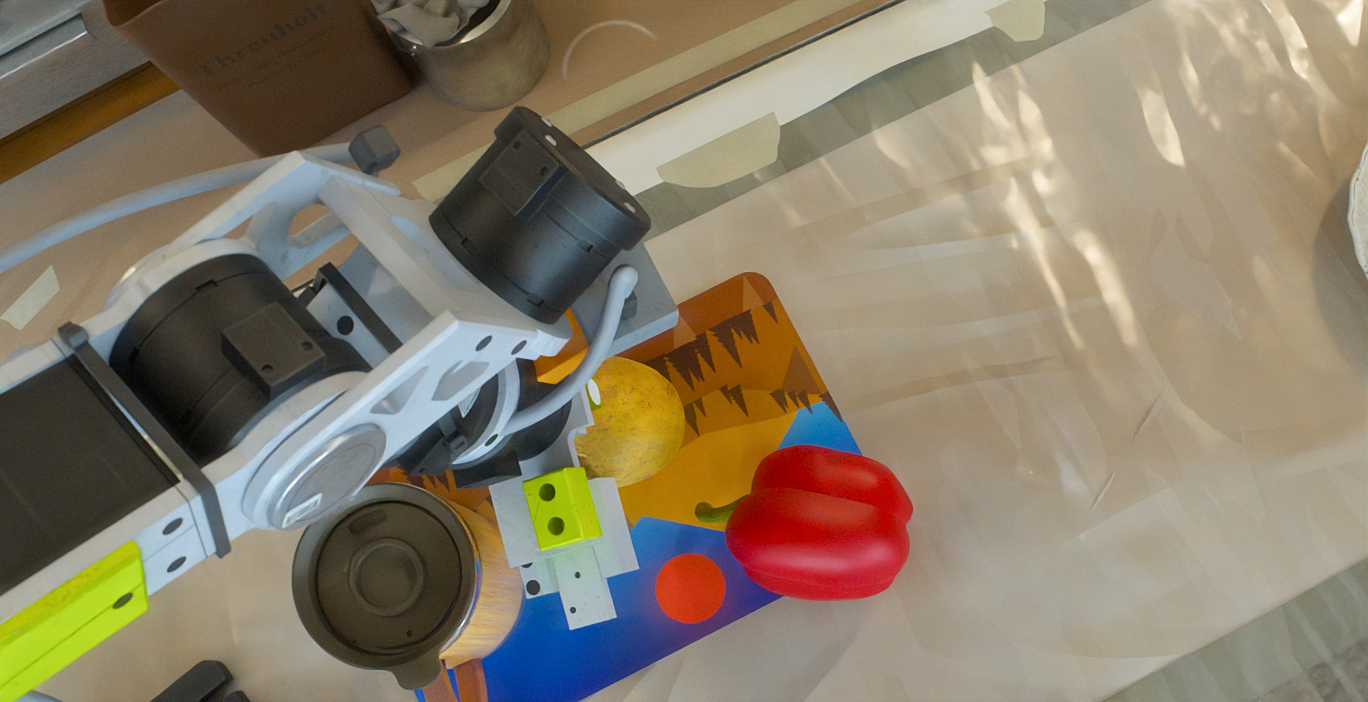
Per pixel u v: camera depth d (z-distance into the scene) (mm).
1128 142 734
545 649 682
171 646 683
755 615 688
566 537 532
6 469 325
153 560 347
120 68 1651
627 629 685
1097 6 749
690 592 688
